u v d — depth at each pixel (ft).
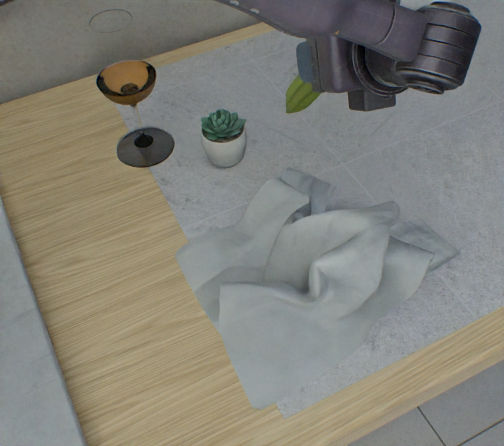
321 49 1.563
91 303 1.755
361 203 1.960
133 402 1.545
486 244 1.823
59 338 1.682
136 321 1.706
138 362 1.620
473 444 3.847
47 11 2.305
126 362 1.622
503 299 1.692
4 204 2.041
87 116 2.337
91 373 1.605
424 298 1.707
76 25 2.400
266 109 2.306
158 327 1.690
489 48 2.502
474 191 1.970
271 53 2.555
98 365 1.620
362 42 1.226
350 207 1.950
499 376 4.144
